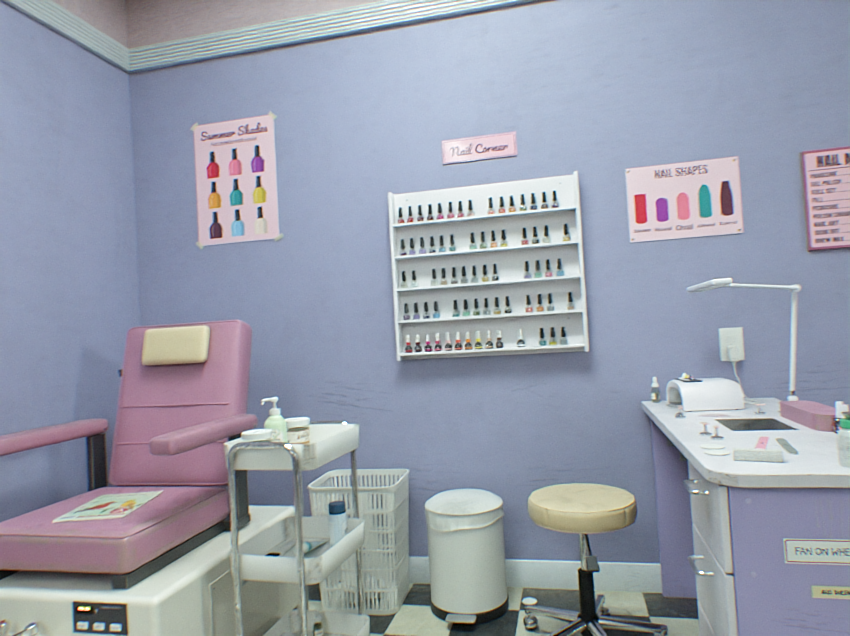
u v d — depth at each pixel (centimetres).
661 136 239.7
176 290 288.8
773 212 230.1
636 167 241.7
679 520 231.3
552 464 247.7
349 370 268.3
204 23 287.2
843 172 223.7
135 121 295.2
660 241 239.3
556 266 247.5
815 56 227.5
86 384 258.4
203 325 233.9
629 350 241.4
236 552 170.9
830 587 118.7
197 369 228.9
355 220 268.6
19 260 230.2
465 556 220.4
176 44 287.7
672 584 231.6
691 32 237.6
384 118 266.1
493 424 253.4
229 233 282.4
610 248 243.6
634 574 238.5
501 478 252.4
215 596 182.5
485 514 222.5
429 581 257.3
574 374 246.2
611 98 244.2
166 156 291.0
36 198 239.5
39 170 241.7
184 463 220.9
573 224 246.1
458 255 256.8
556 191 247.8
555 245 244.9
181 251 288.4
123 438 229.6
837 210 224.0
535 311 249.2
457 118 258.6
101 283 270.3
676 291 237.7
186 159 288.5
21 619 166.5
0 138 225.6
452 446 257.3
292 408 274.3
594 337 244.6
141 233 293.6
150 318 291.9
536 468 249.2
